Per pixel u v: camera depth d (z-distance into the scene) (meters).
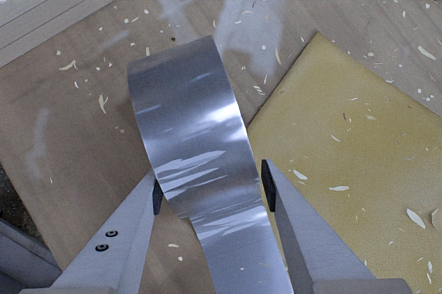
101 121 0.226
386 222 0.217
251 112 0.229
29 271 0.897
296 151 0.224
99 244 0.120
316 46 0.235
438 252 0.215
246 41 0.239
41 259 0.903
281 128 0.226
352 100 0.232
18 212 1.074
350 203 0.219
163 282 0.208
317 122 0.228
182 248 0.212
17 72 0.231
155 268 0.210
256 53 0.237
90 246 0.119
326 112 0.230
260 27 0.241
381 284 0.097
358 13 0.245
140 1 0.243
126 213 0.138
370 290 0.095
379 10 0.246
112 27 0.239
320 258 0.112
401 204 0.220
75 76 0.231
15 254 0.904
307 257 0.113
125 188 0.218
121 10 0.241
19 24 0.211
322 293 0.094
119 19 0.240
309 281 0.106
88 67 0.233
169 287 0.208
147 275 0.209
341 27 0.243
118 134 0.225
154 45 0.237
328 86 0.233
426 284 0.211
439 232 0.217
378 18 0.245
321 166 0.223
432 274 0.212
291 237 0.130
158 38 0.238
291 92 0.230
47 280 0.894
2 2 0.193
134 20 0.239
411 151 0.226
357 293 0.094
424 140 0.228
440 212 0.219
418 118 0.231
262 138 0.224
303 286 0.113
